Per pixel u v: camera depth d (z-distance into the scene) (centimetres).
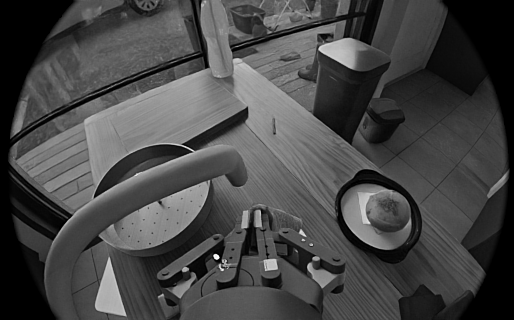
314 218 43.3
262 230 17.7
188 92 66.3
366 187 44.3
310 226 42.3
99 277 106.9
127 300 35.2
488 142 153.4
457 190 129.4
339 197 41.2
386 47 143.9
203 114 59.7
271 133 57.8
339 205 40.2
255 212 21.4
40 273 90.9
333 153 53.0
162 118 59.5
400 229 35.0
